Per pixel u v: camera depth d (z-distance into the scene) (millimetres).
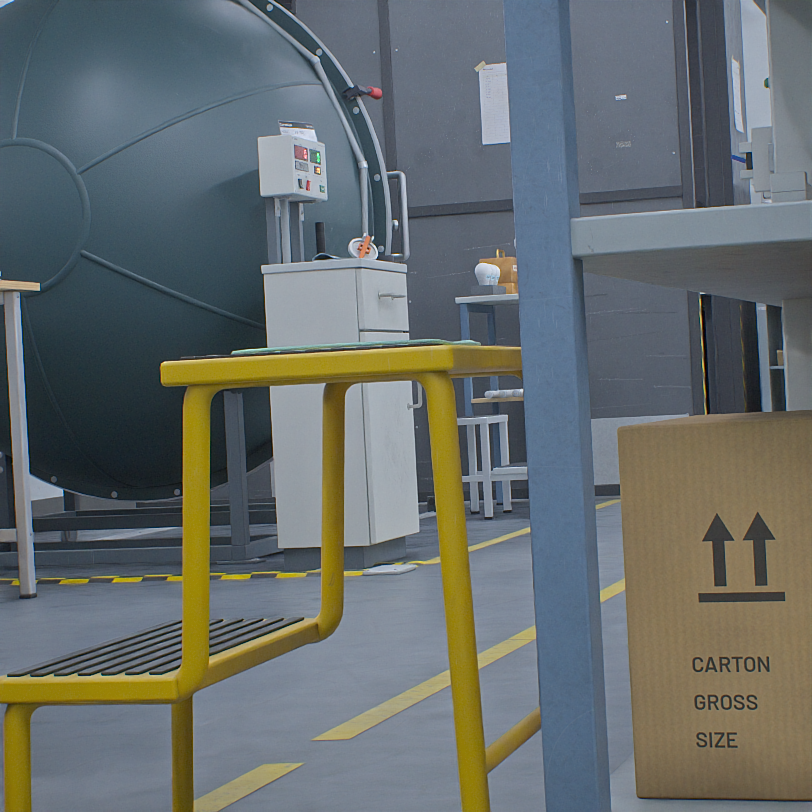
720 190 8590
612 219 1447
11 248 5441
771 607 1520
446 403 1526
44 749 2726
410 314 7932
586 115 7712
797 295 2444
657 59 7629
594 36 7696
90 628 4180
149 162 5423
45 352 5513
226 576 5168
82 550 5764
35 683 1611
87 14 5646
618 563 5012
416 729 2728
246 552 5624
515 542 5848
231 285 5511
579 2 7710
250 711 2961
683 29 7593
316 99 5783
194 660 1581
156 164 5426
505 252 7816
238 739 2723
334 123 5807
